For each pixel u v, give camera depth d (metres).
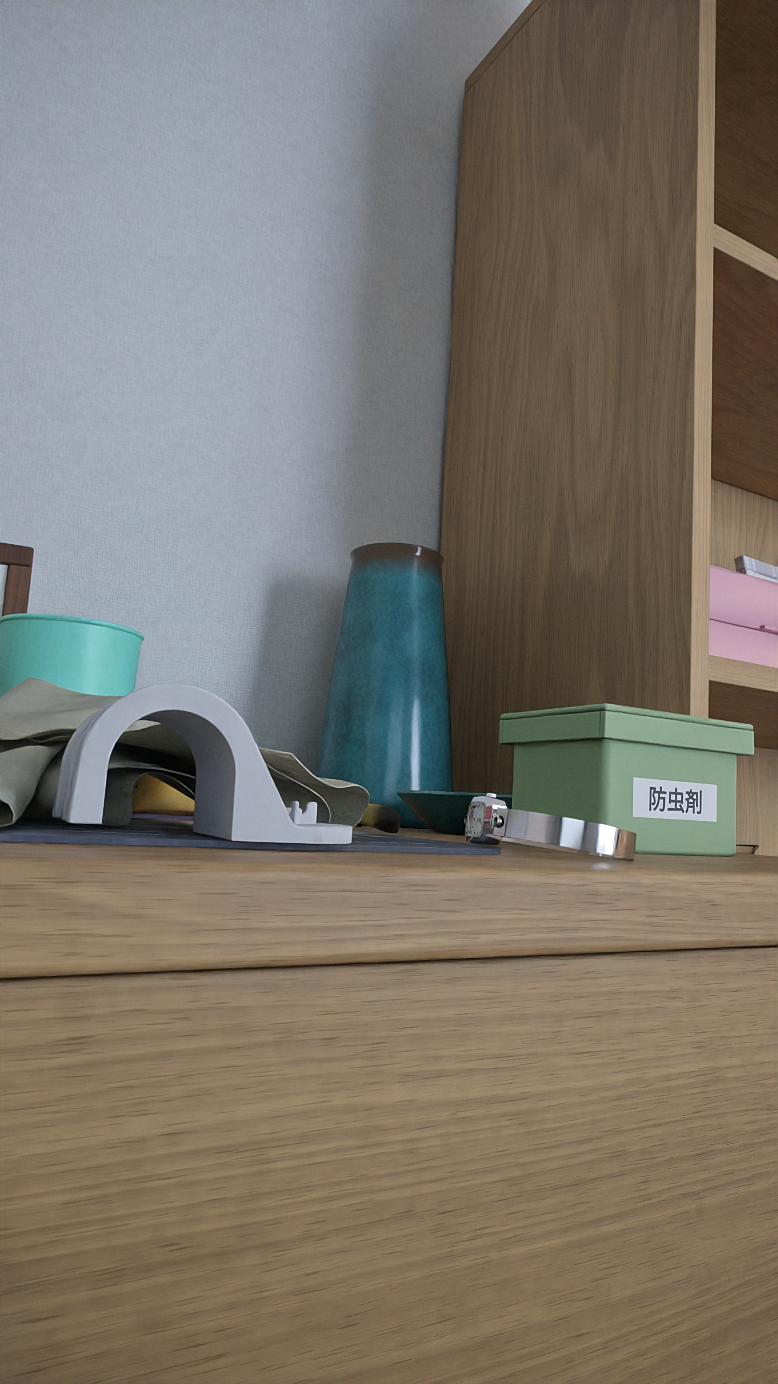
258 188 0.721
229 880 0.181
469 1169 0.213
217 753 0.240
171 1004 0.180
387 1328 0.199
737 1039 0.263
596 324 0.621
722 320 0.646
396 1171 0.203
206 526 0.675
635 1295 0.236
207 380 0.685
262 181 0.723
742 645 0.637
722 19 0.732
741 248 0.578
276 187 0.730
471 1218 0.212
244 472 0.694
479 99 0.800
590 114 0.654
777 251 1.022
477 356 0.753
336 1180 0.195
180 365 0.675
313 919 0.189
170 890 0.174
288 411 0.718
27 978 0.169
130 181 0.667
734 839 0.386
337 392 0.743
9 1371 0.160
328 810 0.302
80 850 0.190
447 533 0.763
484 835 0.288
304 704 0.704
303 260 0.737
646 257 0.584
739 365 0.707
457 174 0.828
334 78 0.767
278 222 0.728
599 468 0.601
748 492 0.972
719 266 0.584
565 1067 0.230
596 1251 0.230
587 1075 0.233
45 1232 0.165
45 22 0.644
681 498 0.533
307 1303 0.190
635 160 0.604
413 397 0.782
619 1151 0.237
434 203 0.811
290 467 0.715
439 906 0.205
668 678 0.525
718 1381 0.248
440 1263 0.207
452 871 0.209
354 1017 0.201
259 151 0.724
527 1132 0.222
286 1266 0.188
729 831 0.385
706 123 0.560
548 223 0.685
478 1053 0.217
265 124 0.729
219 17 0.716
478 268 0.768
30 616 0.444
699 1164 0.251
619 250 0.608
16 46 0.632
